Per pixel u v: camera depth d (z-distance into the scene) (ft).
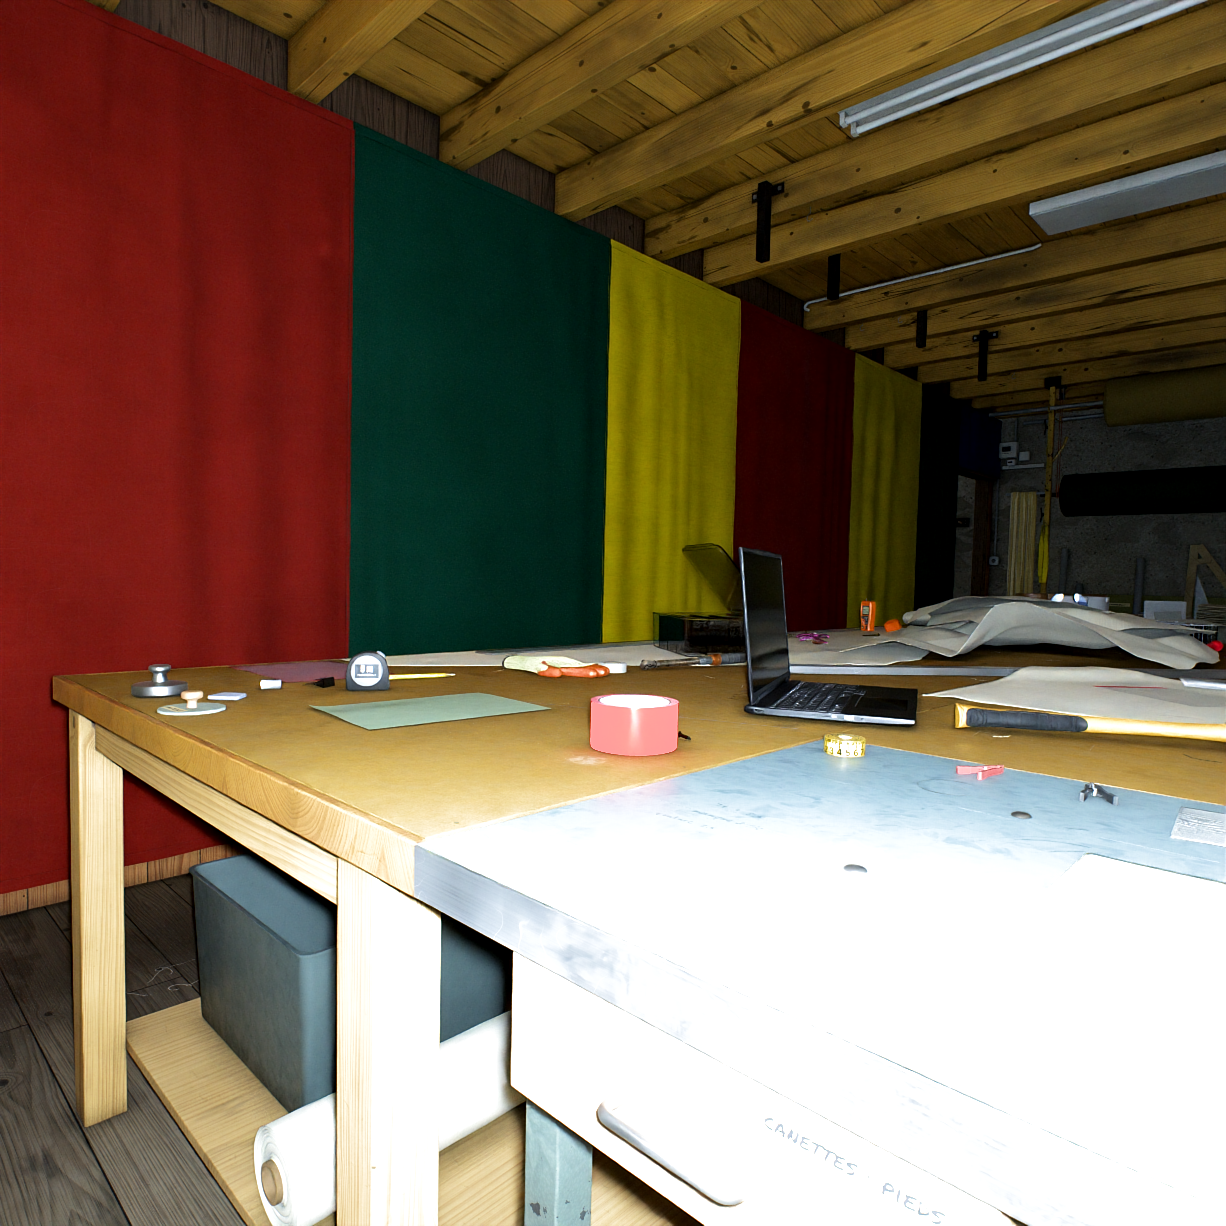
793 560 16.869
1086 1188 0.960
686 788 2.594
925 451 21.518
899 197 11.982
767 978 1.365
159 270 7.969
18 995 6.113
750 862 1.927
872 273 15.454
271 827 2.928
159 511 8.107
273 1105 4.291
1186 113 9.488
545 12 8.459
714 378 14.674
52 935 7.138
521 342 11.374
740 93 9.605
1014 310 15.875
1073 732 3.757
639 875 1.809
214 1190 4.257
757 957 1.441
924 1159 1.100
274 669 5.333
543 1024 1.696
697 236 12.625
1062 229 12.827
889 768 2.940
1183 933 1.568
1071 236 13.506
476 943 4.752
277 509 9.023
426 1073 2.408
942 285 15.038
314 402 9.207
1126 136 9.926
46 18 7.201
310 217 9.064
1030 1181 1.004
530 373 11.510
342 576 9.576
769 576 4.613
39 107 7.185
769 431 16.006
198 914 5.020
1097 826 2.278
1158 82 8.344
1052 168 10.521
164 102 7.937
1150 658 6.652
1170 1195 0.899
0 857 7.269
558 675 5.319
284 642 9.179
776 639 4.687
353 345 9.534
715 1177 1.383
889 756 3.144
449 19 8.599
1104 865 1.948
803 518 17.100
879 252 14.458
